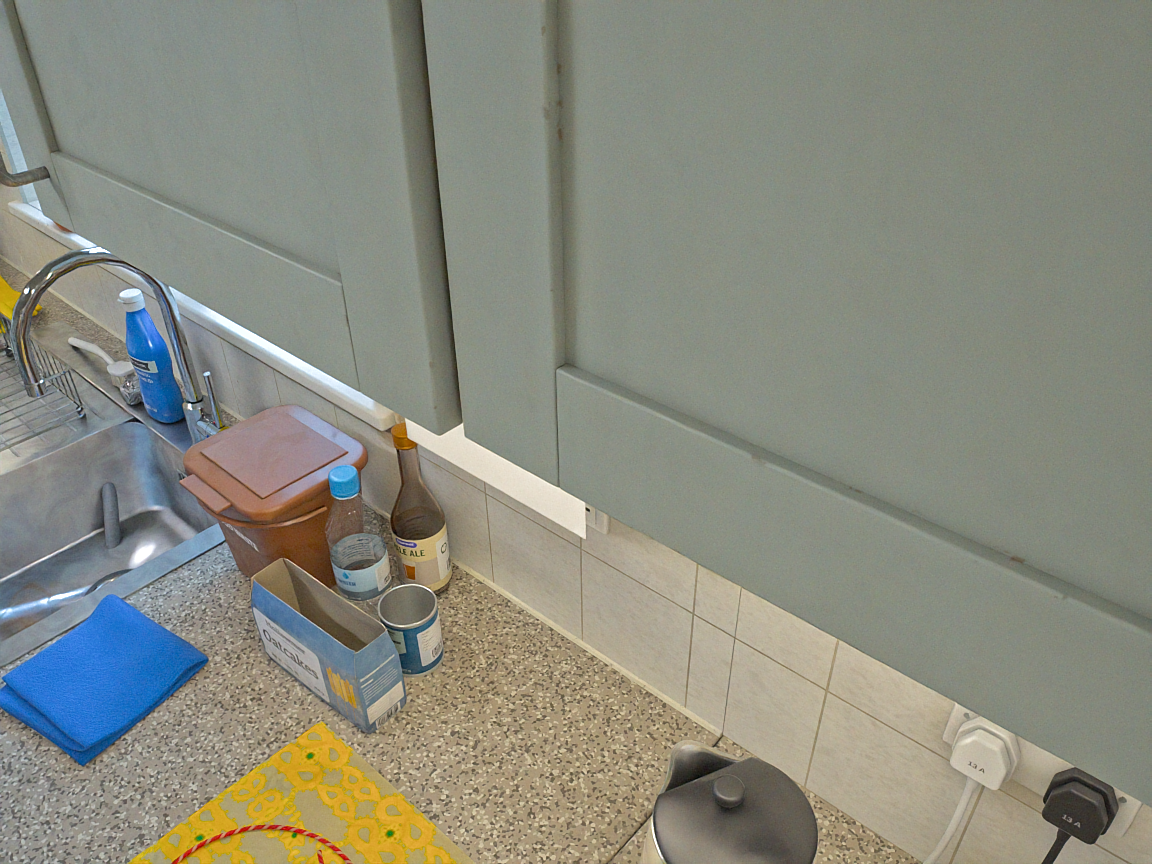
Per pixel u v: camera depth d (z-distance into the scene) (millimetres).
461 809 891
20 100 649
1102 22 204
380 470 1224
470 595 1139
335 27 368
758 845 620
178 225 555
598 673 1033
